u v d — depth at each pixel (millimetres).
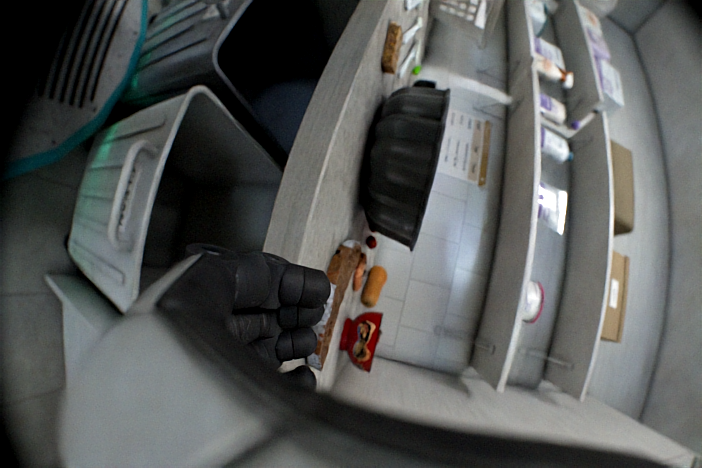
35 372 196
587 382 556
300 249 176
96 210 259
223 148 473
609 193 550
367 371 441
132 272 241
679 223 684
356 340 425
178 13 254
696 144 492
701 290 532
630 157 551
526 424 472
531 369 799
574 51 642
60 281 256
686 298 626
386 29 200
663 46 500
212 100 284
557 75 607
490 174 792
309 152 175
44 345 233
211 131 388
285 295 92
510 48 739
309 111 174
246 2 229
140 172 243
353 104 191
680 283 674
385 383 587
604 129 546
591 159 639
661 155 751
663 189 756
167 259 692
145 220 235
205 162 559
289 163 175
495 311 692
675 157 660
